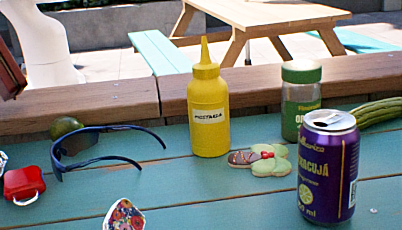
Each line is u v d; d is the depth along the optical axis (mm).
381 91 833
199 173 634
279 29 2772
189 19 3905
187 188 599
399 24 5686
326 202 482
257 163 630
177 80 878
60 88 883
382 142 683
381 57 929
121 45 5566
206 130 655
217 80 644
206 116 646
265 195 571
